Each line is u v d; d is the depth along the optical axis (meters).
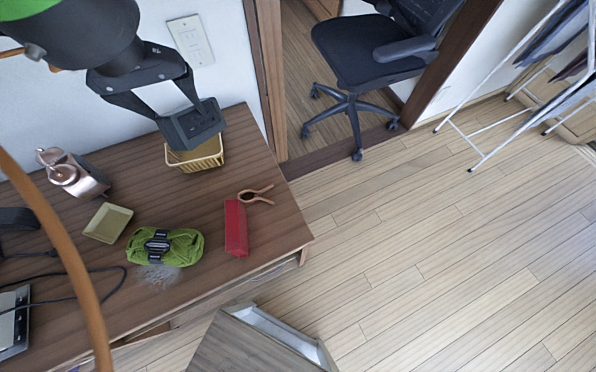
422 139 1.623
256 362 0.606
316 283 1.208
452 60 1.168
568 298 1.193
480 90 1.629
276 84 0.948
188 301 0.506
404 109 1.598
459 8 1.121
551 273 1.245
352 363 1.062
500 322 1.142
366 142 1.601
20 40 0.178
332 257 1.266
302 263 1.146
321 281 1.212
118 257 0.544
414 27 1.153
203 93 0.675
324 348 0.920
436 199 1.425
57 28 0.172
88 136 0.629
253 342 0.625
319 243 1.298
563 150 1.598
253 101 0.786
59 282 0.519
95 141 0.651
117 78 0.262
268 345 0.623
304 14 2.264
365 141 1.605
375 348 1.088
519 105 1.776
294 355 0.614
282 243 0.563
